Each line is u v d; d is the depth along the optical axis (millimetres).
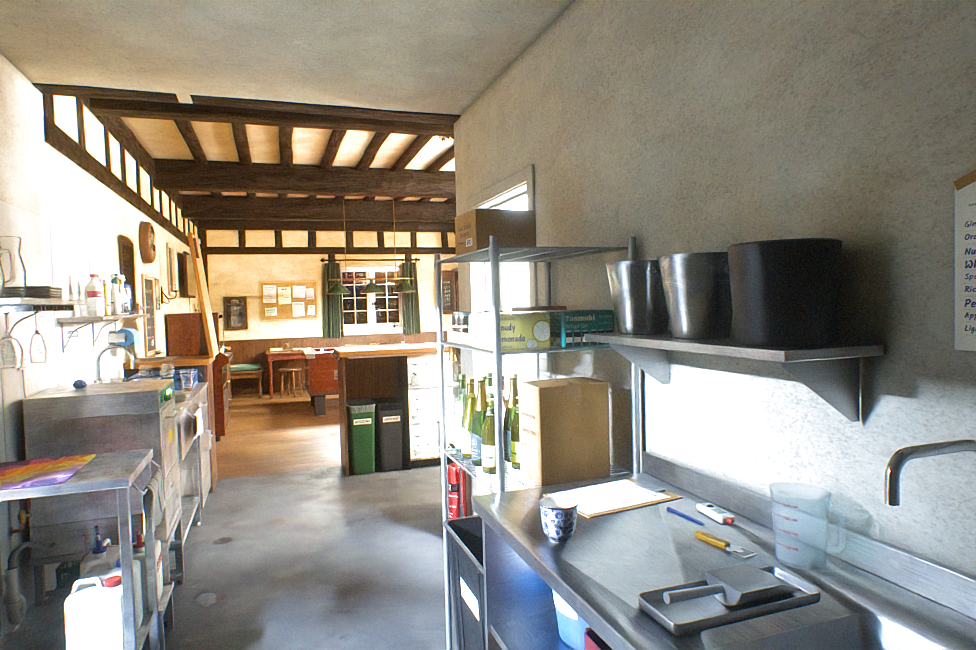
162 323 6578
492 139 3319
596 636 1519
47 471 2244
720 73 1656
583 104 2367
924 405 1171
